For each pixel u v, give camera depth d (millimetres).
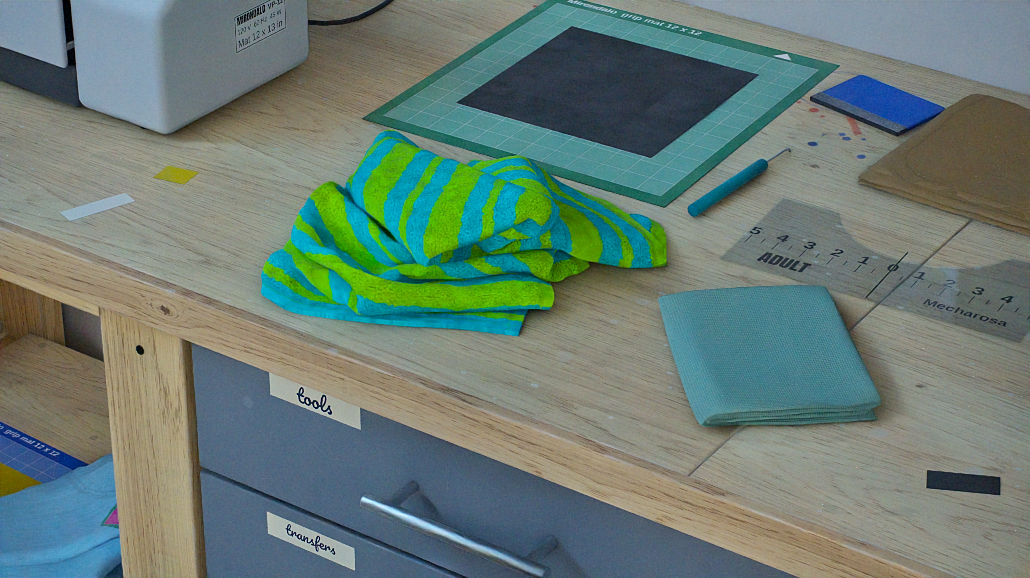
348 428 1956
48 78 2214
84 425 2946
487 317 1902
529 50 2332
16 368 3055
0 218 2045
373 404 1862
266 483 2041
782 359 1835
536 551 1858
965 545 1658
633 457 1745
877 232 2032
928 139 2160
